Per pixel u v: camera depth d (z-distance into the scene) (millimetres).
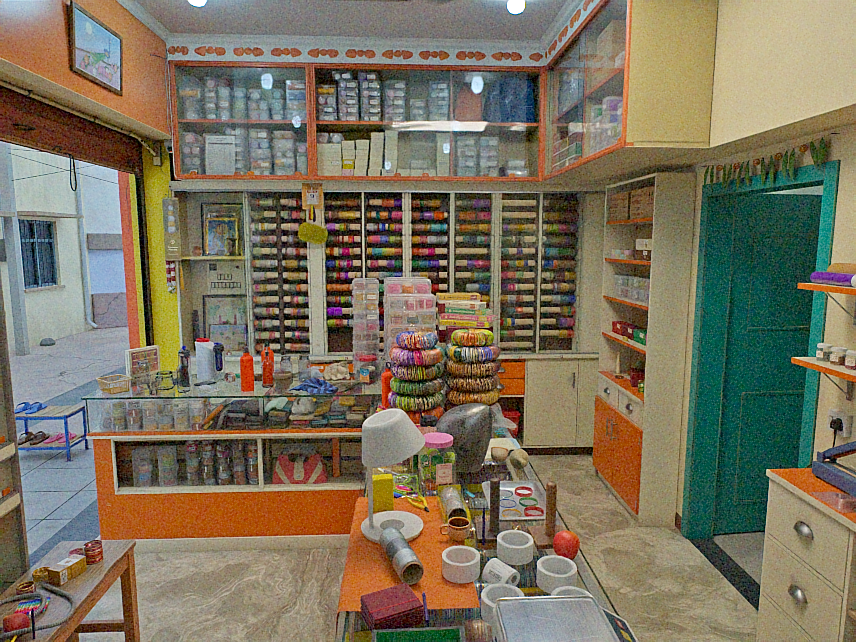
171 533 3461
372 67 4320
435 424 2517
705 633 2753
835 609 2053
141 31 3823
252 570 3274
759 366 3554
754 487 3663
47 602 2155
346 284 4776
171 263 4601
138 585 3130
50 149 3330
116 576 2468
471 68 4358
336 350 4950
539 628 1174
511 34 4176
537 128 4568
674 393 3664
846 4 1987
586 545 3550
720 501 3642
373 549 1662
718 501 3640
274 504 3470
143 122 3845
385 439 1651
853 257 2286
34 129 3126
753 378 3559
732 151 2990
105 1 3357
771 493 2406
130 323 4680
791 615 2286
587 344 4897
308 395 3336
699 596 3041
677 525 3762
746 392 3565
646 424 3682
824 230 2425
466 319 3098
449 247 4765
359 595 1446
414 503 1931
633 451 3799
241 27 4048
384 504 1889
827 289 2153
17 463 2347
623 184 4018
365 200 4696
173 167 4605
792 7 2260
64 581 2281
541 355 4850
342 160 4471
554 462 4884
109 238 12261
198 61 4251
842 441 2348
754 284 3476
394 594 1375
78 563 2338
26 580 2307
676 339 3618
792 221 3455
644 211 3719
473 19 3896
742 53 2592
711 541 3599
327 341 4852
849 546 1990
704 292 3420
